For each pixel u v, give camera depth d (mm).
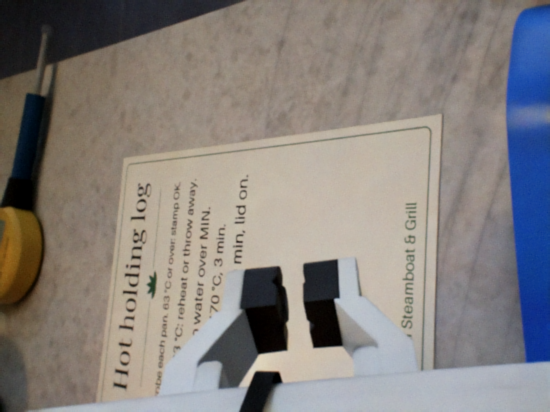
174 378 146
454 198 240
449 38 251
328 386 128
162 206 353
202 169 335
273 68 312
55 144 440
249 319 165
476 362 226
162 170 358
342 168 275
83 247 400
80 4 2104
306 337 275
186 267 333
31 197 451
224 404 129
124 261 369
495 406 118
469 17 247
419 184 249
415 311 243
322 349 268
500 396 120
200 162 337
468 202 236
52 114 448
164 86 369
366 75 275
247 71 324
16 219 425
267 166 304
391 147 260
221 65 338
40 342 415
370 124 268
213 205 326
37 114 442
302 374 273
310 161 287
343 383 128
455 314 233
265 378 132
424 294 241
